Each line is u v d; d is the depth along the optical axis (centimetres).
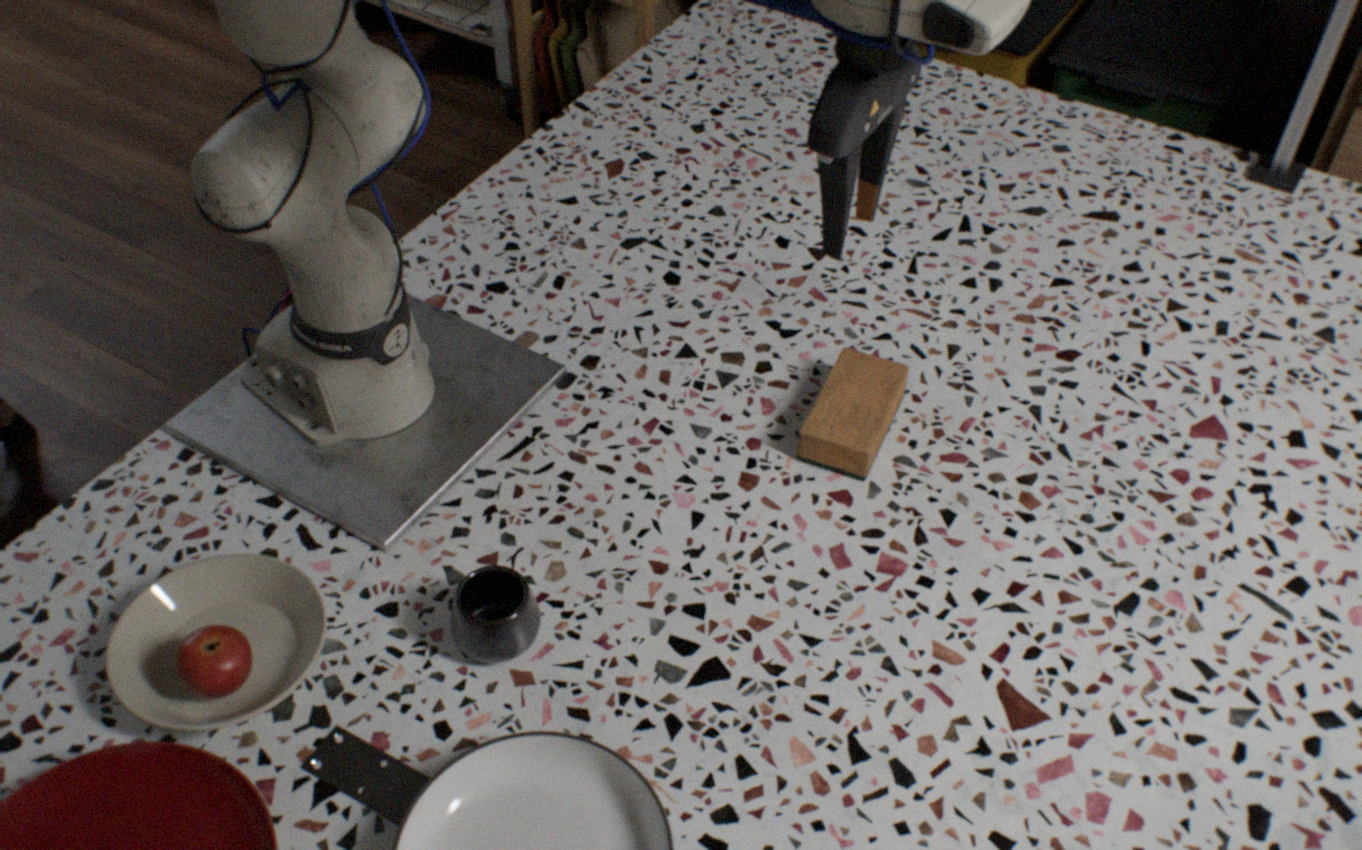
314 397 143.4
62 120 320.1
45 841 112.6
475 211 176.0
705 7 213.7
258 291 275.7
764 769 117.9
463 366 152.8
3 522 232.1
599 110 193.0
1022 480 141.9
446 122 319.7
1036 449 145.1
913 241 171.0
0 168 306.2
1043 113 191.5
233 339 265.2
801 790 116.4
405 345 141.2
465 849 111.5
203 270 280.5
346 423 143.2
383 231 133.7
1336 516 138.2
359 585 132.5
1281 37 256.3
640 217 175.0
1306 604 130.4
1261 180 178.3
